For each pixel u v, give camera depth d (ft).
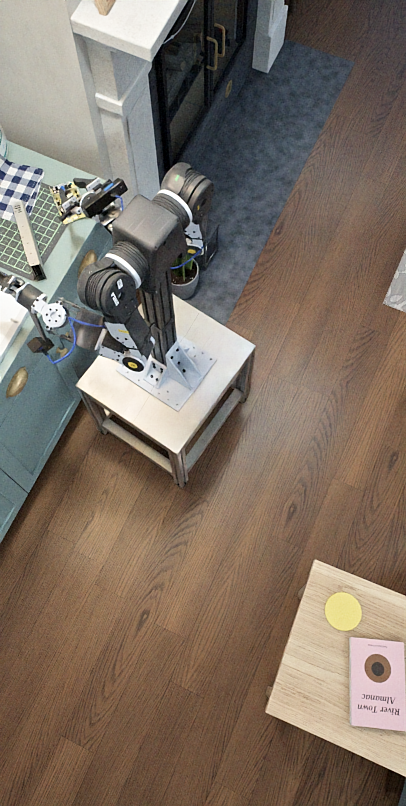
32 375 6.586
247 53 9.968
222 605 7.759
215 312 9.049
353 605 6.096
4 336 5.992
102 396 7.000
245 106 10.228
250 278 9.242
